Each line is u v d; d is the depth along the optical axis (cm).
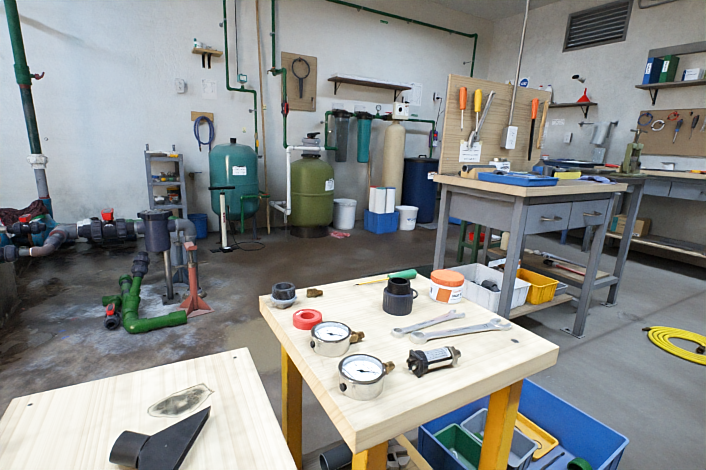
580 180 182.4
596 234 183.8
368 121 413.5
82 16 286.5
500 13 466.2
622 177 205.2
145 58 313.2
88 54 293.9
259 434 53.7
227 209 312.6
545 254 265.7
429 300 78.9
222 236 314.9
